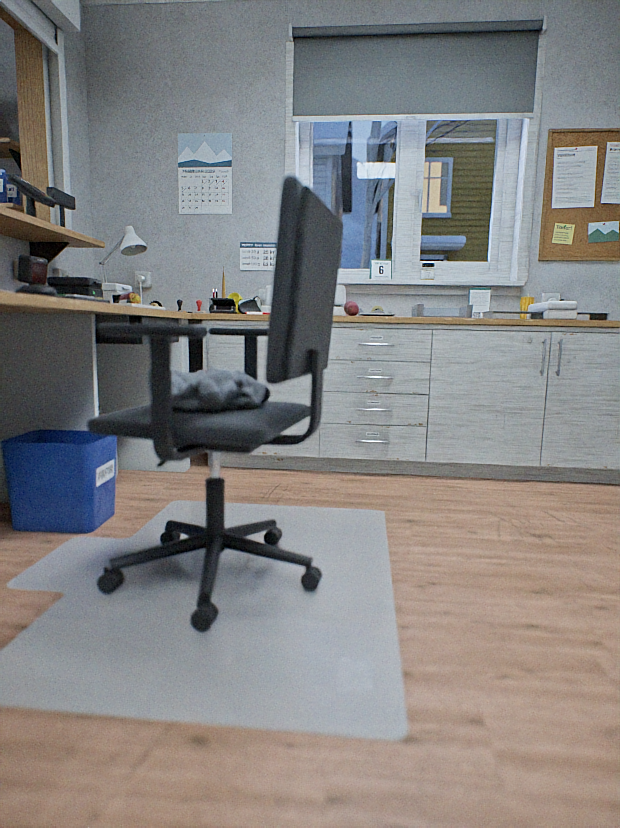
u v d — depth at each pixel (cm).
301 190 111.5
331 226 134.8
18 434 204.6
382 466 264.8
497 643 120.6
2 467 207.2
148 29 294.6
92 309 163.2
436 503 219.8
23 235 238.7
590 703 101.4
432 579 151.5
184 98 298.2
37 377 200.5
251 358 168.4
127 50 297.3
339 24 285.2
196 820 75.6
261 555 145.5
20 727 92.4
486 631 125.4
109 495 191.9
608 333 239.7
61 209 251.5
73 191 292.6
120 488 231.5
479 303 279.5
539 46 276.9
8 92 306.7
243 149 299.2
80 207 300.2
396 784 82.3
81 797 78.9
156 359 114.5
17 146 291.0
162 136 302.3
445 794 80.7
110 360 254.9
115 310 178.2
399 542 177.9
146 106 300.7
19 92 262.9
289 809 77.6
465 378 248.5
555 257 290.7
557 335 241.9
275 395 258.1
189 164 302.7
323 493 230.3
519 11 276.4
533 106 280.6
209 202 304.8
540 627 127.6
